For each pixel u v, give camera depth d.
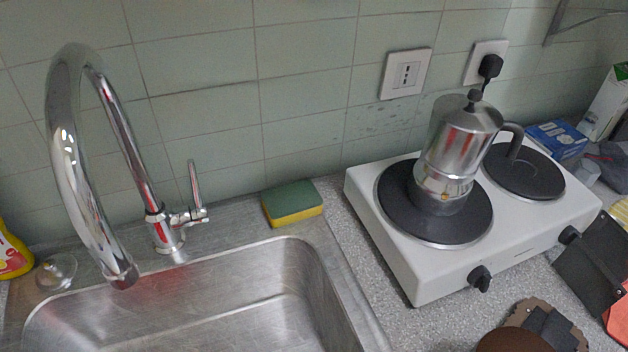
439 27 0.527
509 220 0.500
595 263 0.441
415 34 0.521
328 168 0.655
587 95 0.830
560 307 0.466
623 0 0.636
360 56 0.513
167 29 0.392
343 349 0.493
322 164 0.641
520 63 0.651
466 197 0.476
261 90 0.492
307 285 0.612
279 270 0.607
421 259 0.448
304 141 0.586
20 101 0.377
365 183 0.552
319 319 0.586
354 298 0.477
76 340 0.516
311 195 0.577
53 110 0.202
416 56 0.537
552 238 0.514
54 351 0.468
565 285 0.493
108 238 0.229
